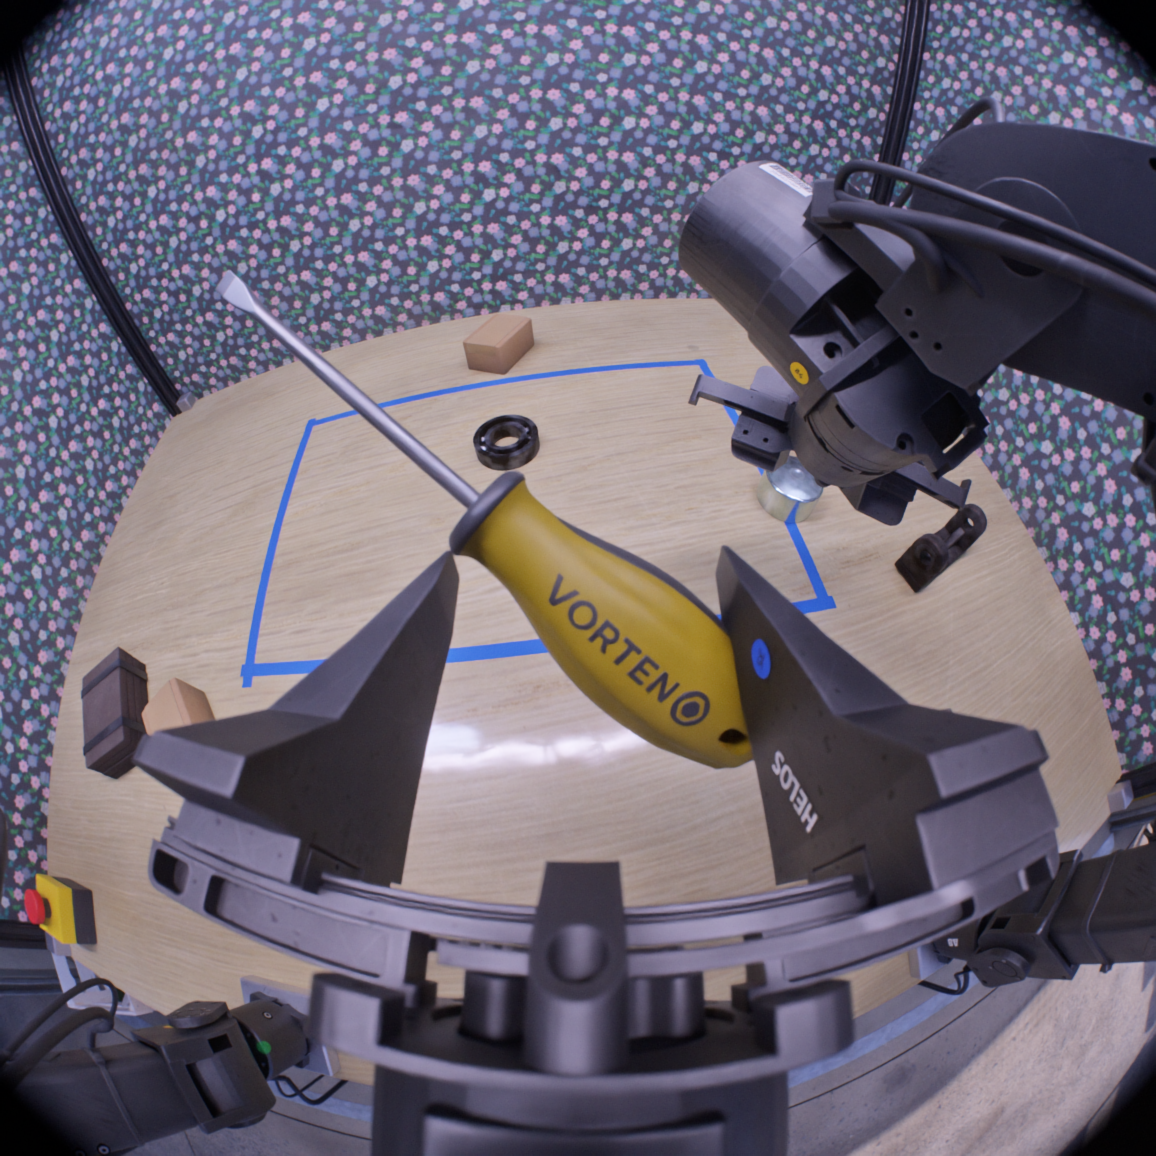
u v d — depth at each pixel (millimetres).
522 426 467
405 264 548
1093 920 59
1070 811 218
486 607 377
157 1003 152
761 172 98
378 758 76
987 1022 417
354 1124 421
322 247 482
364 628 85
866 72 266
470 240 537
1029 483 384
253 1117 64
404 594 95
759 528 410
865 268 87
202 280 445
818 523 412
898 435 106
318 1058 157
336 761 63
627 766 306
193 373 578
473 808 292
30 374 251
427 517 431
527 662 351
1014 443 397
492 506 93
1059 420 309
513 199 490
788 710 76
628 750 312
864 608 361
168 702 282
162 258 378
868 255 83
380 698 77
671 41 282
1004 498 430
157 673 344
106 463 443
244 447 523
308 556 414
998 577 368
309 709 66
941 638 338
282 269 489
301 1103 428
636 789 297
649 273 625
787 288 106
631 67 321
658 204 517
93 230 263
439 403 528
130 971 163
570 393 525
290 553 417
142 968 170
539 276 611
